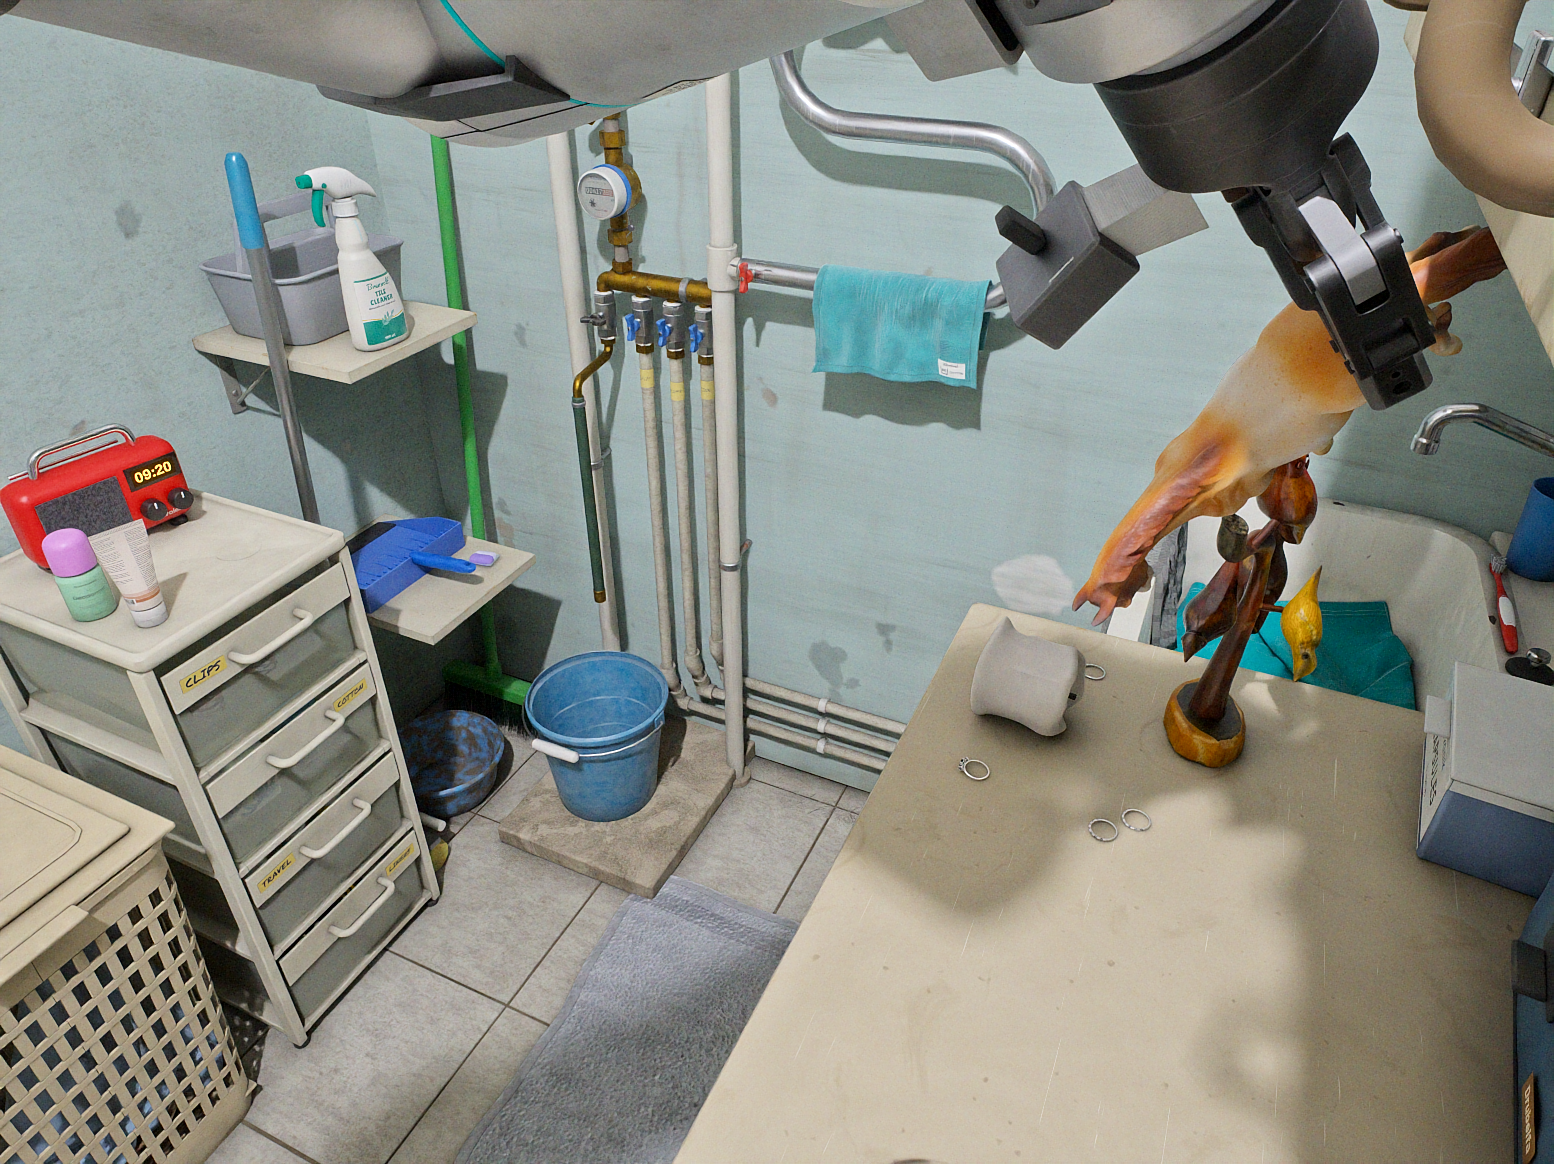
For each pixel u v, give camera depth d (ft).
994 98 4.159
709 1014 5.148
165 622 3.927
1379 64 3.582
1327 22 0.940
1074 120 4.076
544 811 6.153
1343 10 0.947
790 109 4.531
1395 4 1.344
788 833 6.193
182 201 4.686
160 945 3.981
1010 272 1.265
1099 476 4.779
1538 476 4.012
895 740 6.165
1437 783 2.329
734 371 5.044
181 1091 4.294
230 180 4.224
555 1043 5.012
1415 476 4.201
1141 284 4.278
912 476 5.202
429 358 6.213
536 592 6.875
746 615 6.169
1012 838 2.368
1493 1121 1.819
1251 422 1.382
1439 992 2.036
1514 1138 1.778
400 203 5.713
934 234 4.539
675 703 6.673
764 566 5.916
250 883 4.420
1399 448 4.174
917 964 2.084
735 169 4.780
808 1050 1.926
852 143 4.491
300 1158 4.572
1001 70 4.096
